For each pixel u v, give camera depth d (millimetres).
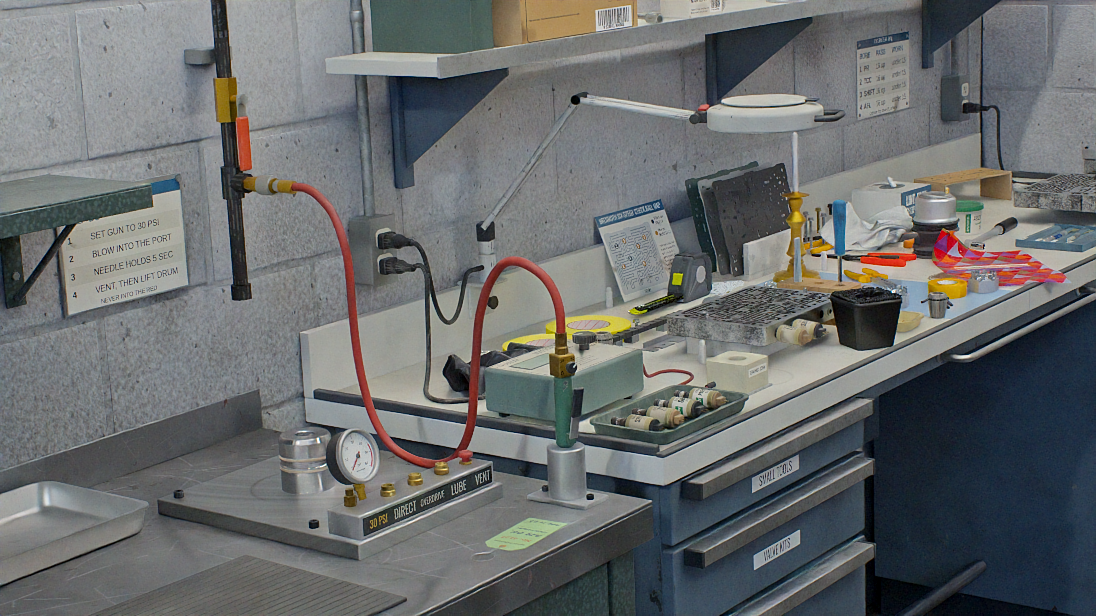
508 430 2717
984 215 4182
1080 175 4205
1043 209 4221
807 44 4046
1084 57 4556
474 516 2429
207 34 2732
